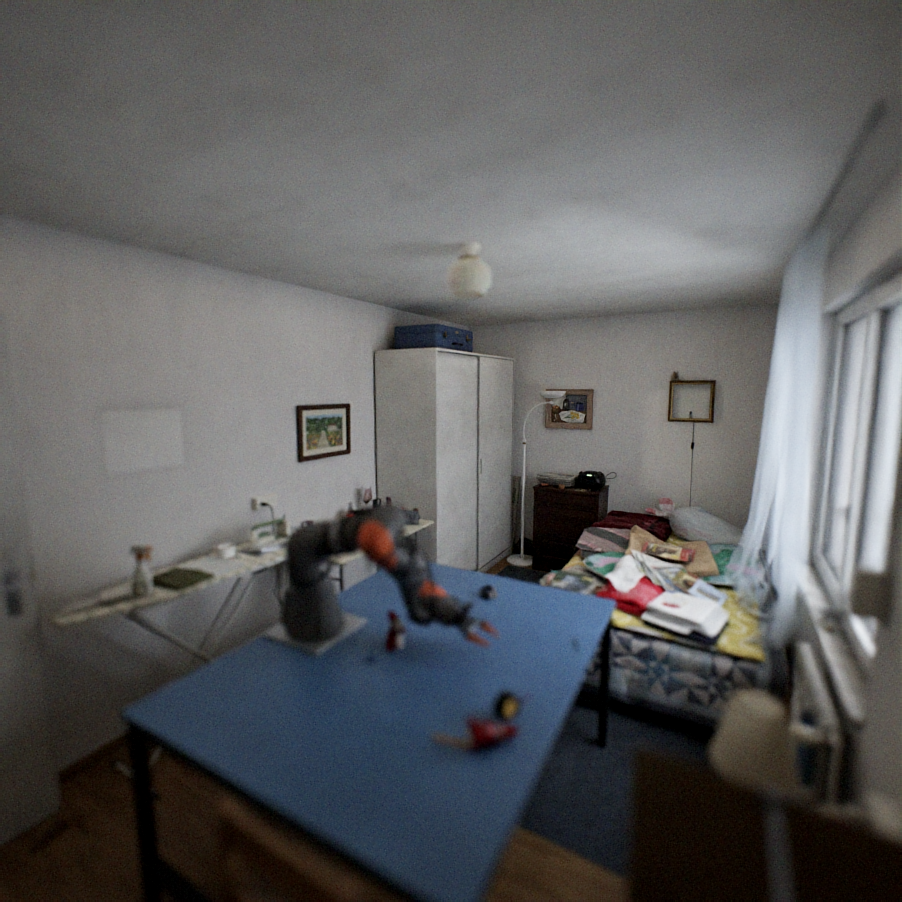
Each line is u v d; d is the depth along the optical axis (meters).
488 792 1.185
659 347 4.228
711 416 4.034
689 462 4.205
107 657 2.249
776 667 2.170
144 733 1.453
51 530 2.029
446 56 0.958
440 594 1.839
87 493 2.137
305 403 3.214
